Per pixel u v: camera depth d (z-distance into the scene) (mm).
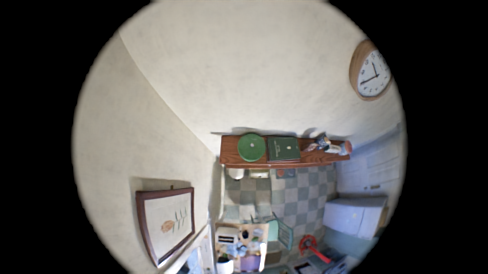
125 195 154
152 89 267
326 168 1929
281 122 532
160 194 306
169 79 256
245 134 643
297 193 1806
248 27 125
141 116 243
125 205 140
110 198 90
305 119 476
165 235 265
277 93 336
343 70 152
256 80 290
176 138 490
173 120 450
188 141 628
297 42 140
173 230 334
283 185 1876
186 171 596
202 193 847
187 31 117
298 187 1845
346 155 648
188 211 533
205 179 950
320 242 1288
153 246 164
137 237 124
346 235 677
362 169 1020
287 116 472
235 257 824
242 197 1830
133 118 207
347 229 676
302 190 1818
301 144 692
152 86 262
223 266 697
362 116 306
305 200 1744
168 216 335
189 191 577
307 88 284
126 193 160
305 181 1874
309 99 334
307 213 1641
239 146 619
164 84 271
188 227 485
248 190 1870
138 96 208
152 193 263
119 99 132
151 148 308
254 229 1027
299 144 692
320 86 257
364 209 514
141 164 251
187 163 614
